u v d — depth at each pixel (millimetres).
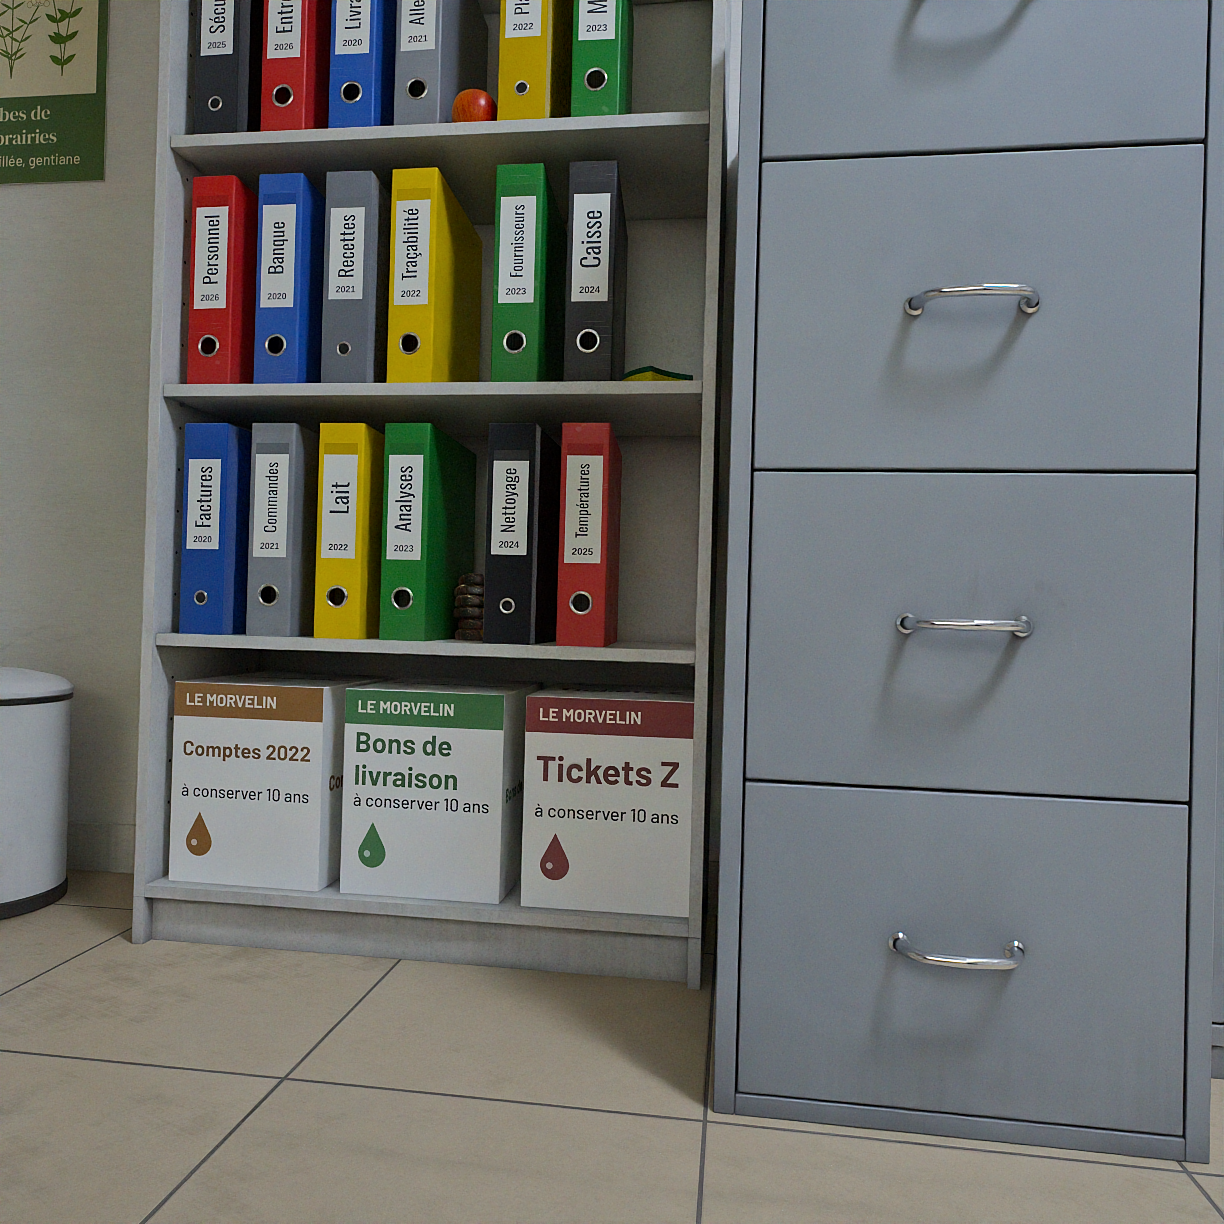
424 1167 818
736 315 925
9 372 1729
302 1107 911
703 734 1223
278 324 1338
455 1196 779
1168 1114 862
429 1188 789
